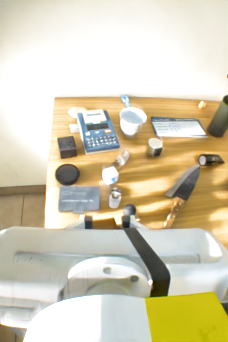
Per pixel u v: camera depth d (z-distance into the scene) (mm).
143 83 824
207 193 590
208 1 581
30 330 78
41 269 128
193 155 684
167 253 152
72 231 178
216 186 611
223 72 820
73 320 71
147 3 574
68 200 509
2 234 164
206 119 831
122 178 591
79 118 673
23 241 158
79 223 209
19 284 115
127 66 752
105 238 170
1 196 1302
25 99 791
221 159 668
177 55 738
